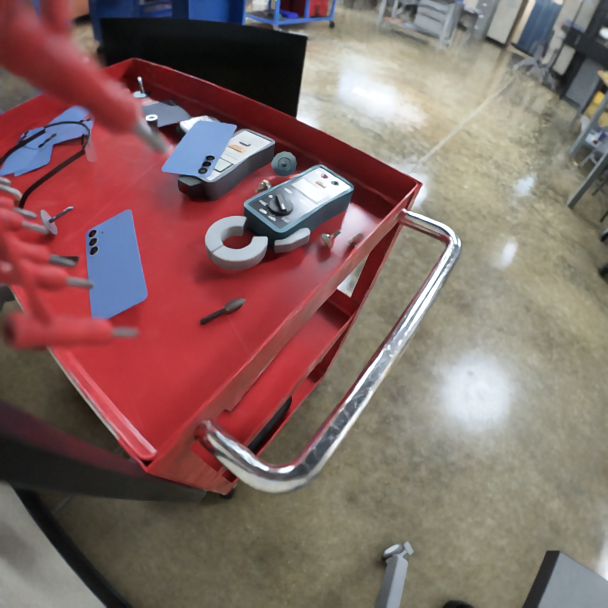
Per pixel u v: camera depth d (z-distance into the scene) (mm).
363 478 979
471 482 996
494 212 1880
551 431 1125
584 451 1082
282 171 468
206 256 375
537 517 928
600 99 5401
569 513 934
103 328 110
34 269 108
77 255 353
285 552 831
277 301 354
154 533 806
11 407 86
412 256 1548
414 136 2271
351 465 999
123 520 808
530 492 982
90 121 503
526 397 1202
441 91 3037
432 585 798
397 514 923
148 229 388
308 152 513
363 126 2234
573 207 2161
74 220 383
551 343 1375
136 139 497
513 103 3410
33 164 436
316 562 823
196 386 292
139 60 602
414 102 2689
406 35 4604
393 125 2322
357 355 1223
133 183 433
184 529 828
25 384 970
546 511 941
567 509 944
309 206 396
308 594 766
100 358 291
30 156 446
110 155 466
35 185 364
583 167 2735
